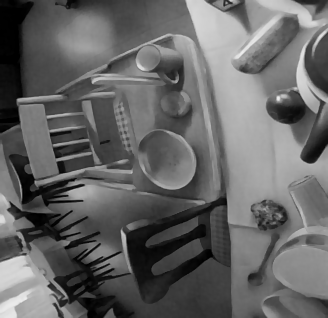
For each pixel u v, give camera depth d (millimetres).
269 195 402
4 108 3101
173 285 1958
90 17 1763
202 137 452
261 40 290
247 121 398
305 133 334
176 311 2081
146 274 745
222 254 857
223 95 414
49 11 2252
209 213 885
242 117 402
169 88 473
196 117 449
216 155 436
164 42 447
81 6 1815
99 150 881
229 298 1521
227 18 356
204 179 474
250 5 320
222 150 450
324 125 162
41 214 3926
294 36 277
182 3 1168
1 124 2020
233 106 407
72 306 2779
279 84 340
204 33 398
